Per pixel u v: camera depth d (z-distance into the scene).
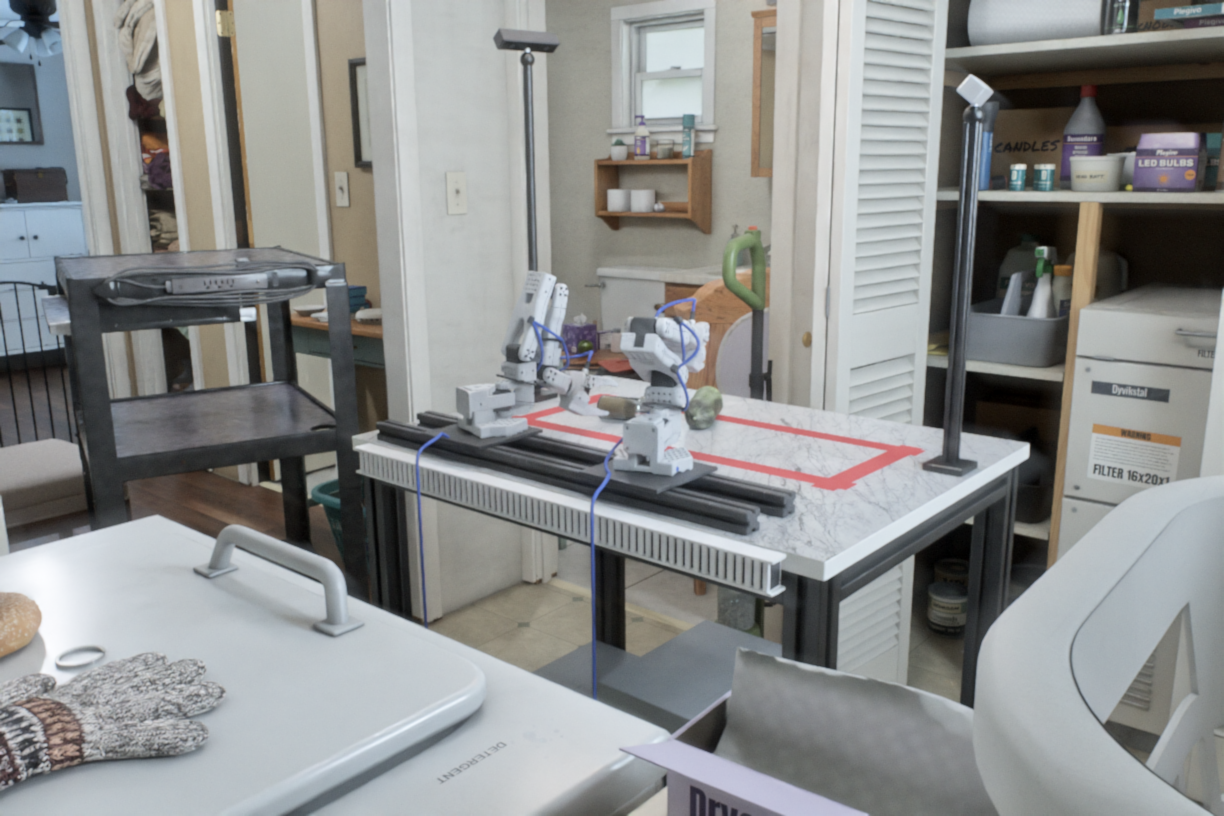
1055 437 2.814
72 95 4.445
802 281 2.424
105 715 0.625
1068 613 0.292
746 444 1.677
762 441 1.693
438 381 2.867
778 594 1.243
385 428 1.707
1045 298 2.425
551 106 5.339
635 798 0.651
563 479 1.459
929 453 1.613
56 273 2.610
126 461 2.201
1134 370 2.140
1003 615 0.296
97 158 4.520
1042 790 0.219
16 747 0.587
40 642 0.753
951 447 1.509
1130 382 2.149
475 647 2.813
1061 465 2.382
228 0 3.883
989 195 2.374
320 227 3.602
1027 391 3.026
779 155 2.388
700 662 1.740
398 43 2.592
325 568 0.778
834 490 1.435
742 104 4.608
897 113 2.112
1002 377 3.066
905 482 1.468
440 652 0.730
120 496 2.206
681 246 4.966
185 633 0.765
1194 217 2.667
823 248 2.051
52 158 6.815
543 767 0.629
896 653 2.440
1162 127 2.519
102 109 4.509
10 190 6.528
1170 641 2.191
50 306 2.425
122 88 4.435
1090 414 2.212
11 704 0.646
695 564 1.268
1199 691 0.380
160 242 4.596
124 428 2.482
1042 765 0.223
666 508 1.338
